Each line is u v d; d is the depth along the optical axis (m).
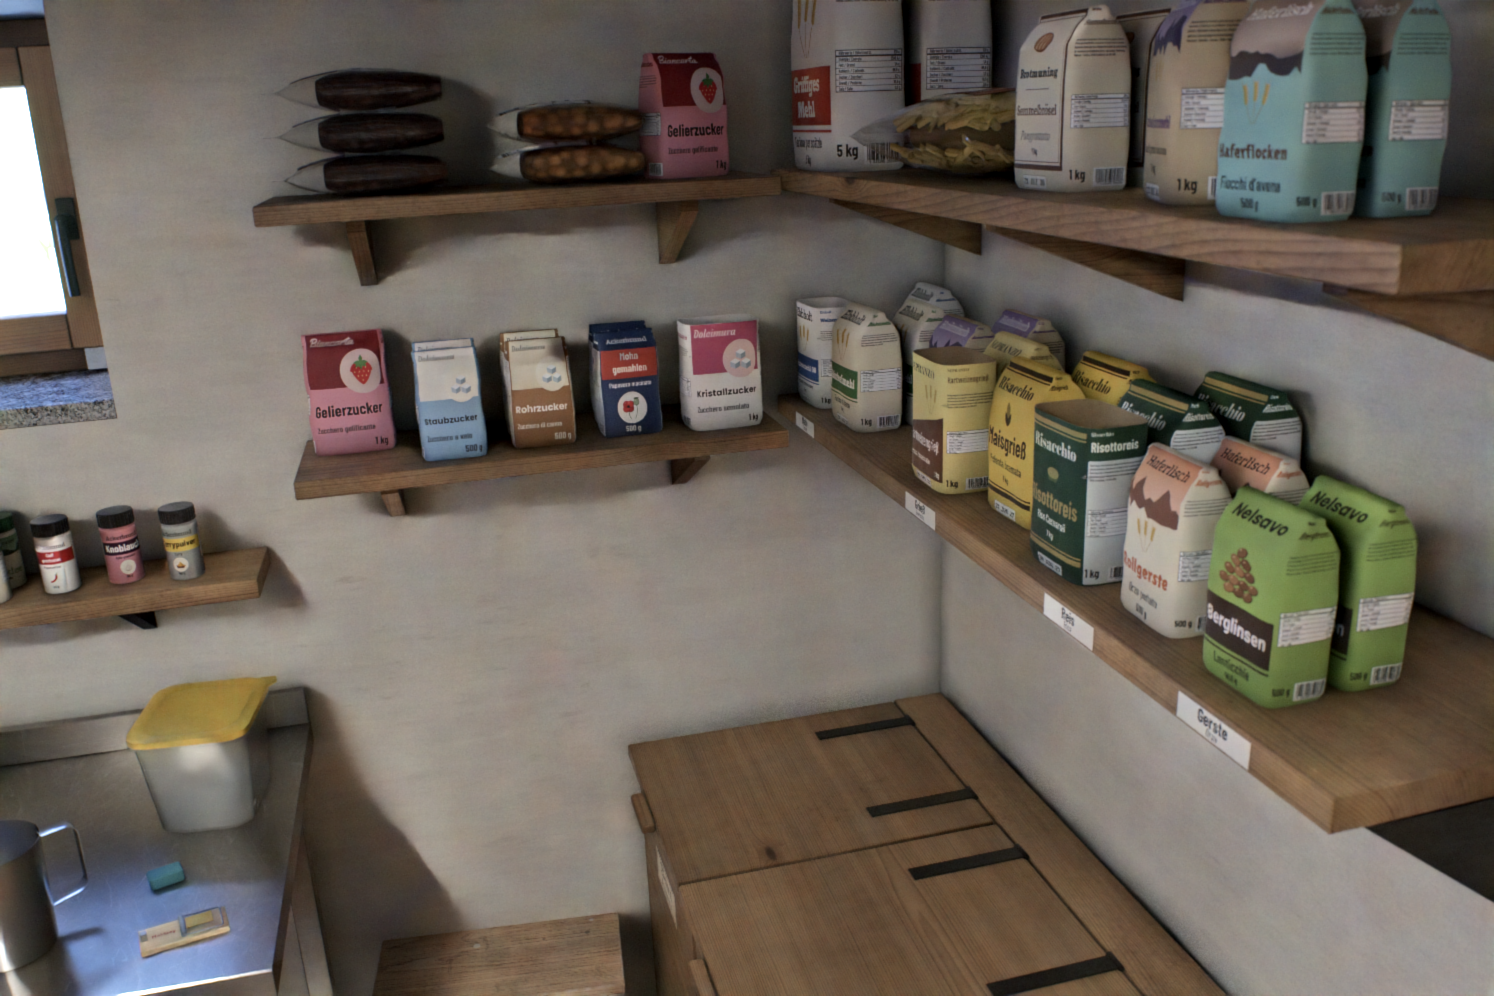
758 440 1.758
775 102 1.865
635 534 2.005
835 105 1.668
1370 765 0.823
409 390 1.844
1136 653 1.010
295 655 1.913
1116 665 1.041
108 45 1.608
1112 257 1.343
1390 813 0.805
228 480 1.811
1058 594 1.137
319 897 2.040
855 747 2.032
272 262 1.741
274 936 1.414
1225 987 1.449
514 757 2.061
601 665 2.055
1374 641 0.912
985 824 1.802
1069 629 1.114
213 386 1.768
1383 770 0.816
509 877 2.124
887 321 1.697
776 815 1.843
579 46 1.768
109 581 1.726
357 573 1.902
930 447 1.453
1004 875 1.674
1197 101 0.939
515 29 1.739
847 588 2.136
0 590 1.650
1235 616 0.925
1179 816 1.510
